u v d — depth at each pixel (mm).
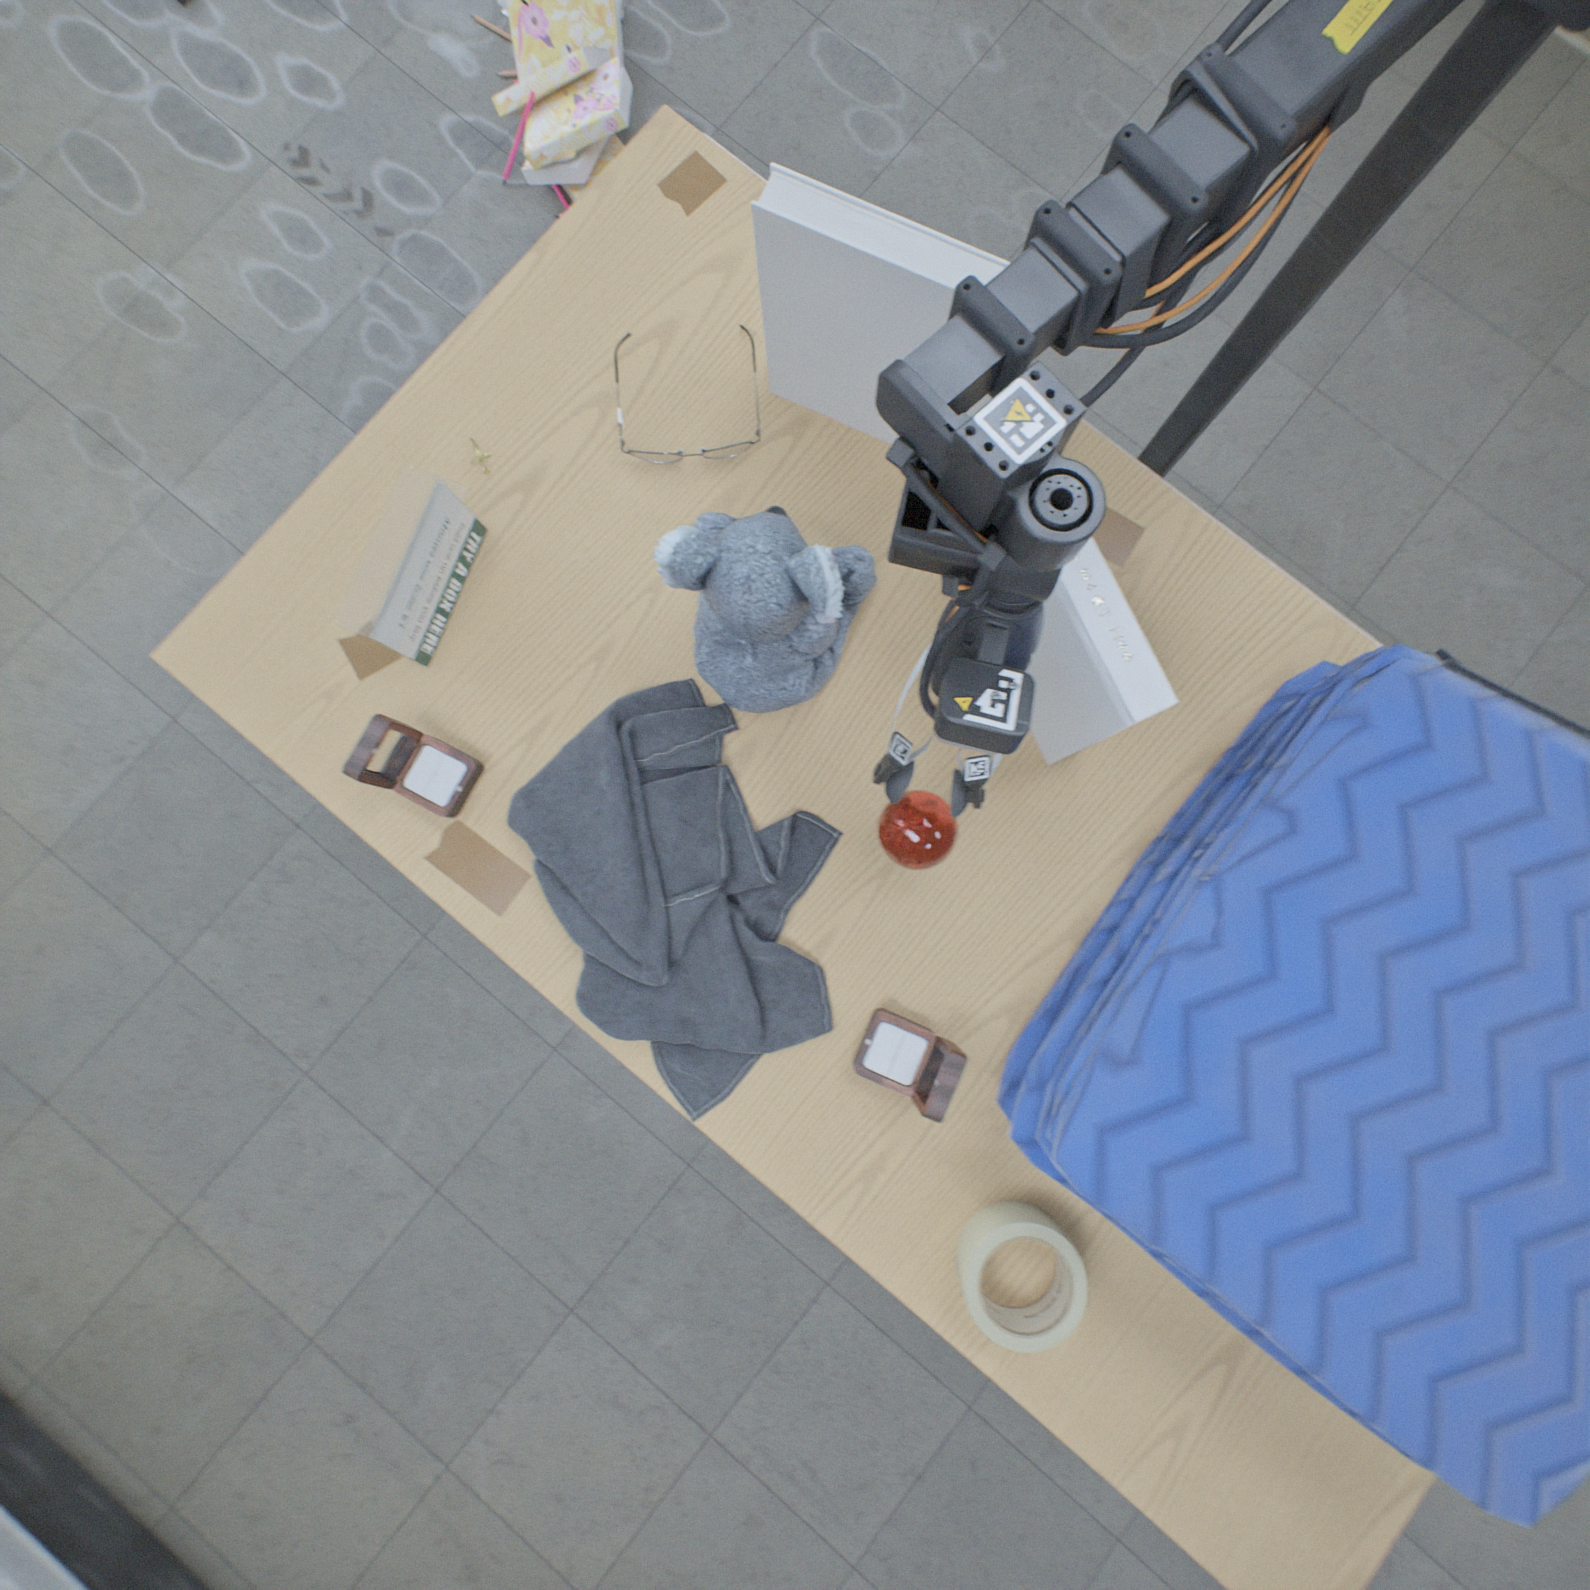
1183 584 826
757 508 834
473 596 823
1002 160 1664
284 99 1673
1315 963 627
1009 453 379
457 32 1690
